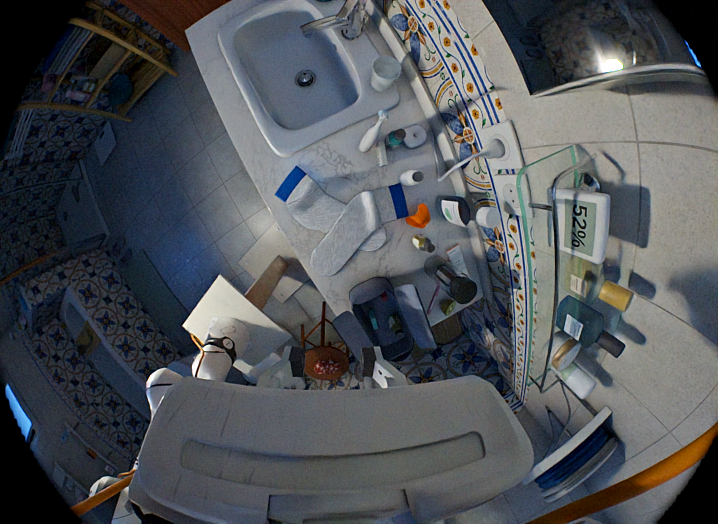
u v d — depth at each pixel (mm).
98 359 896
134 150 890
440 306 651
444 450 72
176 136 956
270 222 1287
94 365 835
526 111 211
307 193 459
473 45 206
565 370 262
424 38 277
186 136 976
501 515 327
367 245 542
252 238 1302
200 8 462
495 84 228
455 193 530
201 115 951
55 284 486
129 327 1086
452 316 1088
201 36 266
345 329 476
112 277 1061
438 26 227
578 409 306
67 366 550
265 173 446
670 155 56
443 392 104
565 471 184
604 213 118
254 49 378
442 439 76
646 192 101
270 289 1003
